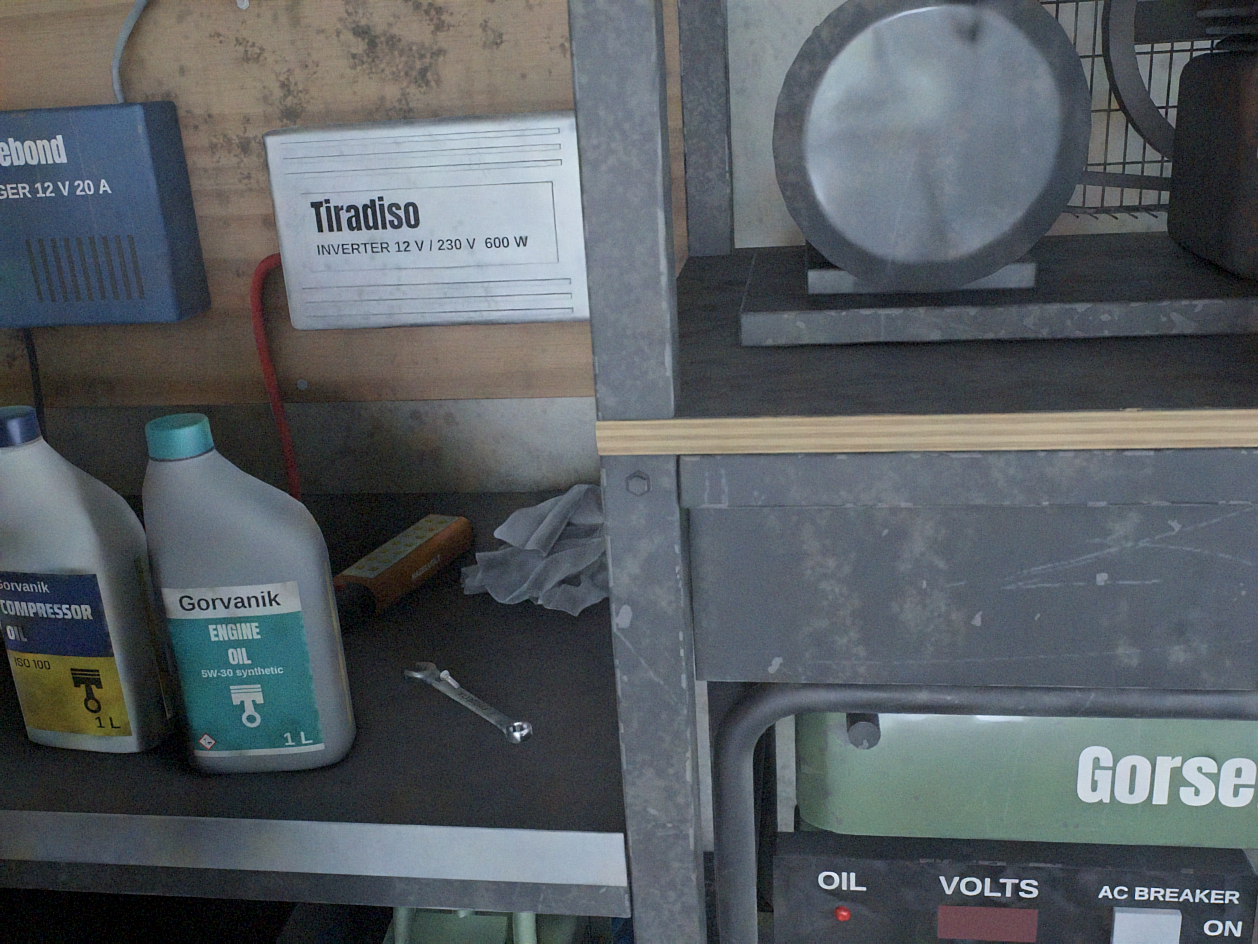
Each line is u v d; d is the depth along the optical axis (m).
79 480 0.786
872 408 0.590
